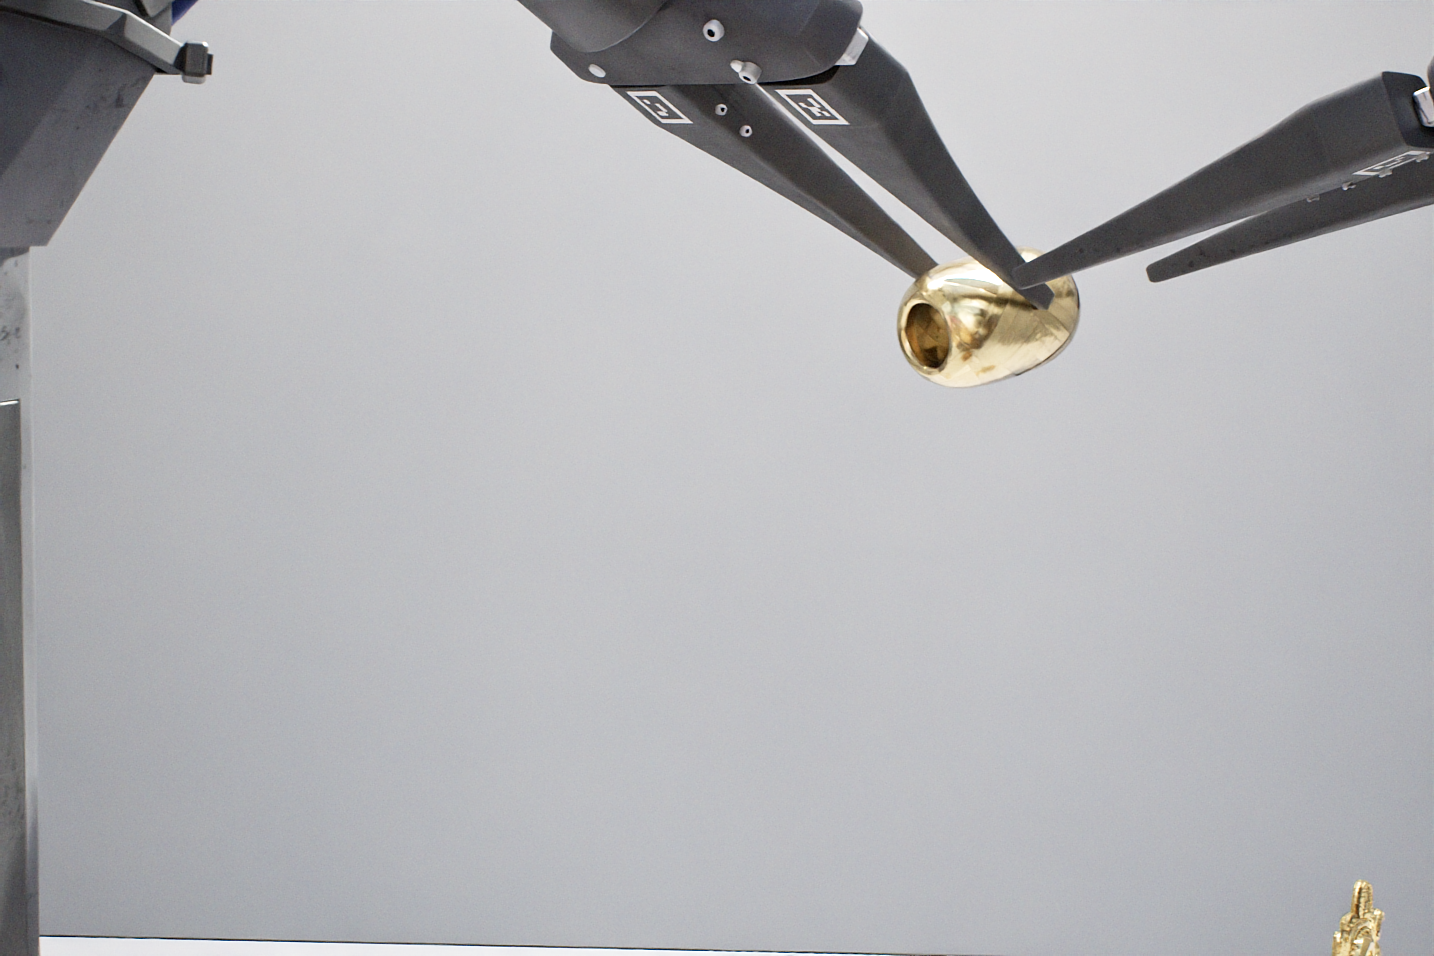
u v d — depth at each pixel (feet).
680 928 4.455
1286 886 4.440
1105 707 4.417
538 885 4.451
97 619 4.421
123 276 4.373
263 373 4.385
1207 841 4.434
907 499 4.392
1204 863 4.438
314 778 4.440
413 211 4.360
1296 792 4.426
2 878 1.291
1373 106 2.249
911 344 2.793
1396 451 4.378
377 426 4.390
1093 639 4.408
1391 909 4.441
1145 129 4.338
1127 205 4.348
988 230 2.659
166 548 4.410
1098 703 4.417
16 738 1.301
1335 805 4.427
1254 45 4.325
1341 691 4.411
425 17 4.334
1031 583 4.401
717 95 2.658
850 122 2.455
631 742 4.430
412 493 4.399
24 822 1.314
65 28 1.253
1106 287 4.360
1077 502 4.390
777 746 4.428
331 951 4.403
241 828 4.448
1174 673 4.412
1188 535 4.392
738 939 4.456
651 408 4.383
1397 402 4.371
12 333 1.281
